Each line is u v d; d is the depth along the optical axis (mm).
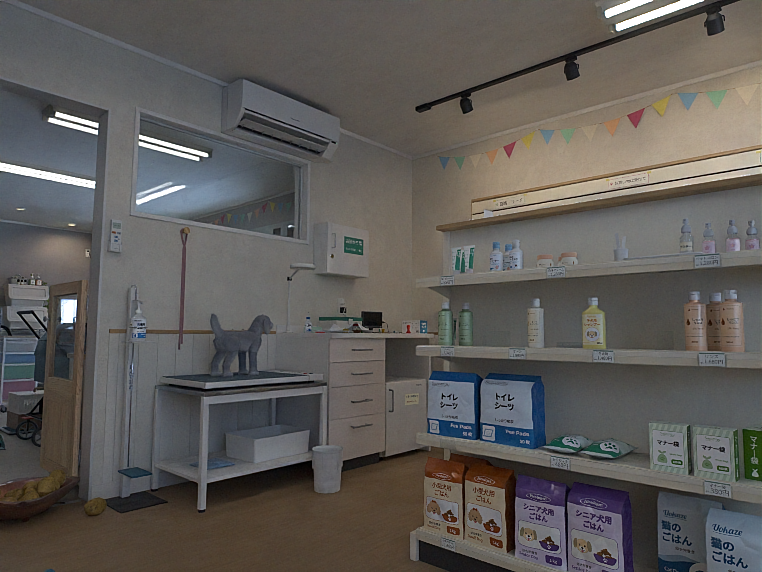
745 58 3018
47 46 2619
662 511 1557
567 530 1664
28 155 4754
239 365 3050
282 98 3404
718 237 1597
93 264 2802
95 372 2696
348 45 2919
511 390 1813
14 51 2512
